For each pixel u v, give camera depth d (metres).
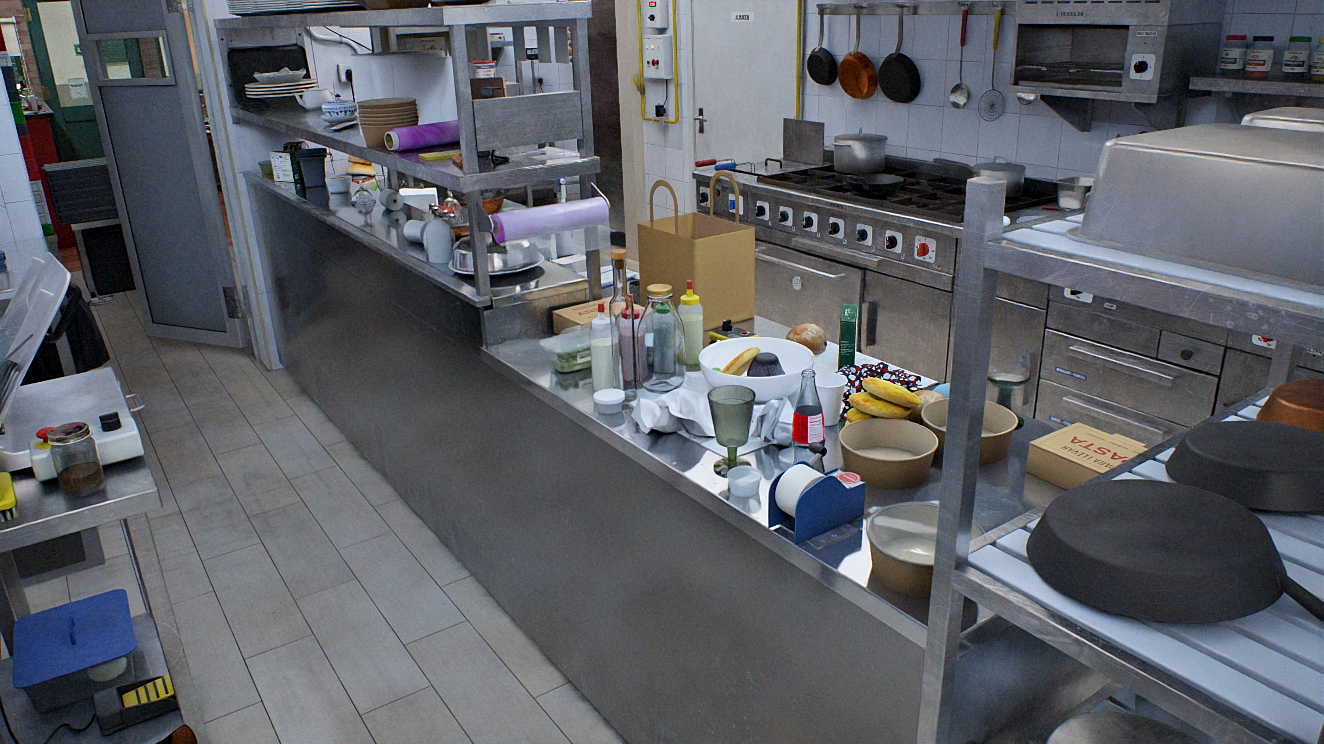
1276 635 0.980
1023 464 1.739
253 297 4.735
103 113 4.711
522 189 7.990
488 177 2.308
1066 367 3.195
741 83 5.344
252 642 2.731
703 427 1.899
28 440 1.938
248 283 4.762
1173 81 3.100
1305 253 0.790
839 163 4.390
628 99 6.181
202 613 2.871
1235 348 2.723
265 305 4.715
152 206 4.819
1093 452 1.643
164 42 4.386
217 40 4.251
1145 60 3.070
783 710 1.665
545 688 2.512
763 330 2.483
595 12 6.424
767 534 1.569
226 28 4.233
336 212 3.508
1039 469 1.683
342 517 3.397
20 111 5.460
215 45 4.252
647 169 6.334
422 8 2.219
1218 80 3.025
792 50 4.947
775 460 1.790
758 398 1.978
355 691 2.522
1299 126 1.049
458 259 2.589
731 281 2.496
